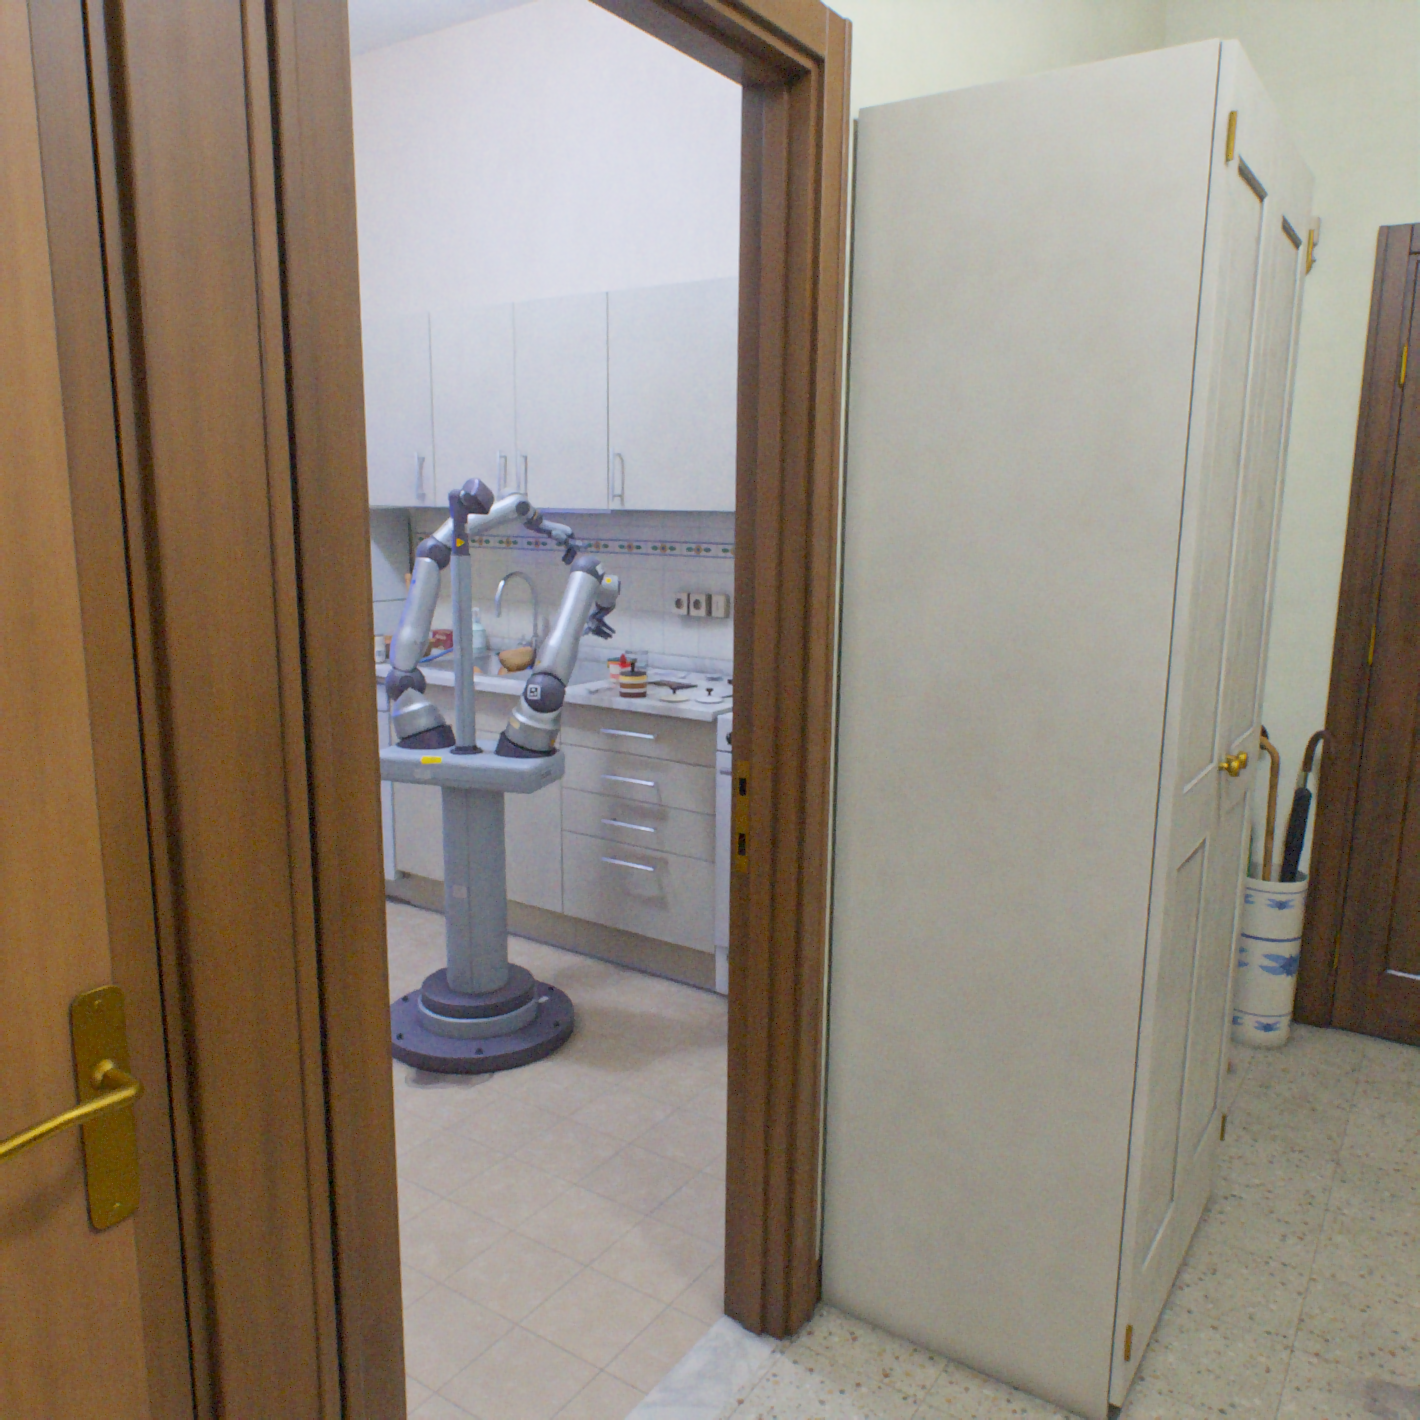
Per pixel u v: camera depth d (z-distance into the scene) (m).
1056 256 1.680
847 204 1.802
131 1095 0.920
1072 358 1.689
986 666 1.829
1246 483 1.920
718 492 3.528
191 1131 1.035
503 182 4.240
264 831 1.048
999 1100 1.925
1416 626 3.103
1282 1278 2.275
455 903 3.169
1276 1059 3.174
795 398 1.802
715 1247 2.352
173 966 1.003
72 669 0.905
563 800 3.730
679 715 3.372
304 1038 1.105
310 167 1.013
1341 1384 2.002
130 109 0.880
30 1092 0.914
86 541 0.903
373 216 4.634
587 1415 1.918
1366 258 3.047
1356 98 3.008
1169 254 1.597
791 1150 2.039
